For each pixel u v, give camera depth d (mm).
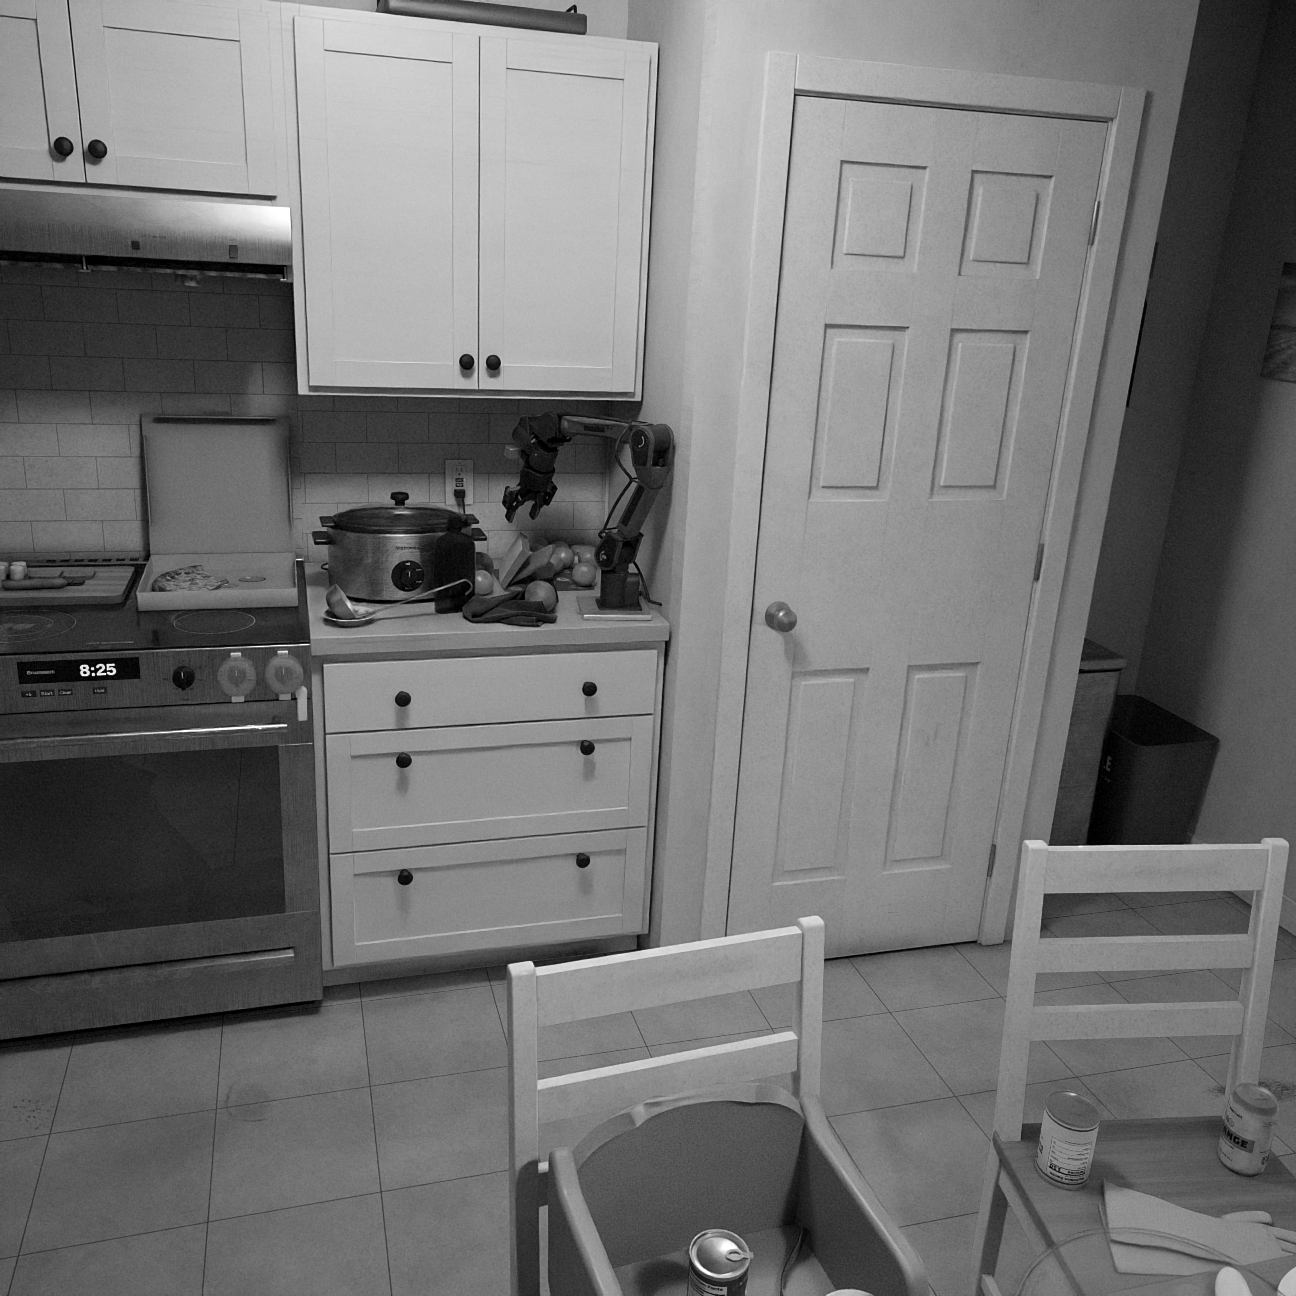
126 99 2358
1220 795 3585
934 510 2755
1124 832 3593
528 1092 1409
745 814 2873
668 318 2653
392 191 2541
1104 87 2530
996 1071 2705
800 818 2926
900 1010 2903
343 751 2589
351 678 2542
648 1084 1473
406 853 2707
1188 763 3551
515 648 2646
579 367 2760
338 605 2537
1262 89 3337
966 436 2722
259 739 2501
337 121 2471
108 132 2360
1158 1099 2646
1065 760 3530
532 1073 1406
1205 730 3632
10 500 2806
